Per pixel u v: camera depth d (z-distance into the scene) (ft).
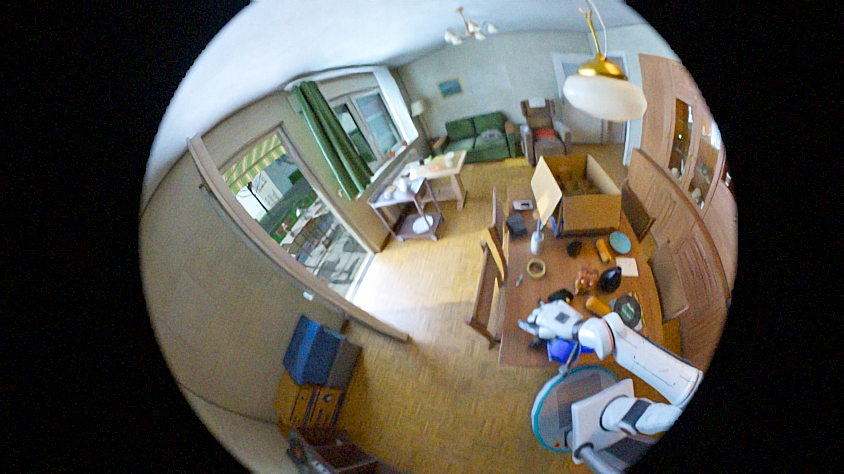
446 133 12.458
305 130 4.513
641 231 1.993
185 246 1.141
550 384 2.371
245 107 2.177
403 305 5.935
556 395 2.078
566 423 1.519
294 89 3.200
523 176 8.524
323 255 10.484
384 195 6.670
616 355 0.600
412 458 2.184
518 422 2.385
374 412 3.442
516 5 2.092
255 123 2.728
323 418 2.889
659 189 2.702
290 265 2.244
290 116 3.823
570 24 2.595
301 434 1.721
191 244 1.343
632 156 3.948
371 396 3.856
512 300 2.467
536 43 5.367
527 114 7.997
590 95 0.808
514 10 2.527
